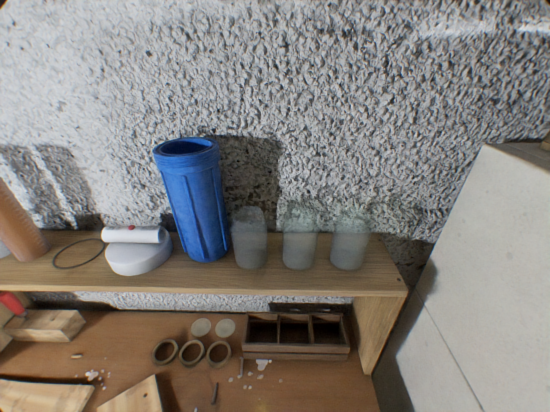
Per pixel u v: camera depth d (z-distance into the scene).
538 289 0.350
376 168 0.560
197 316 0.856
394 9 0.399
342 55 0.437
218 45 0.434
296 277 0.517
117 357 0.741
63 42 0.441
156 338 0.790
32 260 0.570
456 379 0.514
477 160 0.461
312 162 0.557
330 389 0.663
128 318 0.851
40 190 0.627
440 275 0.567
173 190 0.450
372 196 0.604
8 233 0.524
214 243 0.531
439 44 0.425
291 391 0.660
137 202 0.630
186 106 0.496
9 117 0.519
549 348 0.333
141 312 0.871
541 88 0.458
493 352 0.424
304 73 0.455
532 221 0.359
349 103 0.483
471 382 0.473
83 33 0.431
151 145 0.547
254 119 0.506
